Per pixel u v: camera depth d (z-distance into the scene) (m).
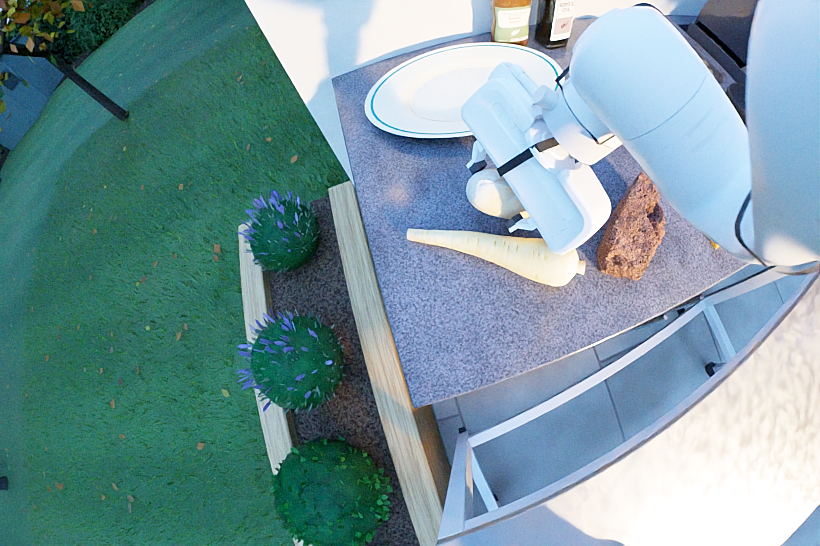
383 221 0.473
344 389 0.926
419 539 0.701
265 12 0.436
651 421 1.015
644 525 0.280
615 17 0.117
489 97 0.303
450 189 0.473
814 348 0.287
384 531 0.757
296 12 0.458
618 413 1.058
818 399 0.258
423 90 0.548
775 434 0.267
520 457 1.072
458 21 0.565
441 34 0.588
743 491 0.254
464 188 0.470
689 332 1.098
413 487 0.759
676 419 0.326
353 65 0.607
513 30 0.518
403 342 0.409
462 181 0.475
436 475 0.818
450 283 0.425
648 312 0.366
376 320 0.938
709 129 0.119
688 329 1.103
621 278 0.388
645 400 1.050
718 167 0.125
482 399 1.175
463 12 0.546
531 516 0.318
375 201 0.487
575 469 1.015
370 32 0.545
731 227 0.117
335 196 1.111
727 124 0.115
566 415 1.097
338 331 0.991
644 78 0.121
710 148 0.123
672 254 0.385
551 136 0.292
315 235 1.015
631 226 0.349
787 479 0.234
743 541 0.222
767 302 1.038
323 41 0.533
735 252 0.109
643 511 0.288
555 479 1.016
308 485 0.613
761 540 0.211
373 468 0.717
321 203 1.166
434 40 0.599
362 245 1.028
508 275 0.417
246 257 1.090
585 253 0.409
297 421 0.910
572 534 0.298
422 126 0.497
